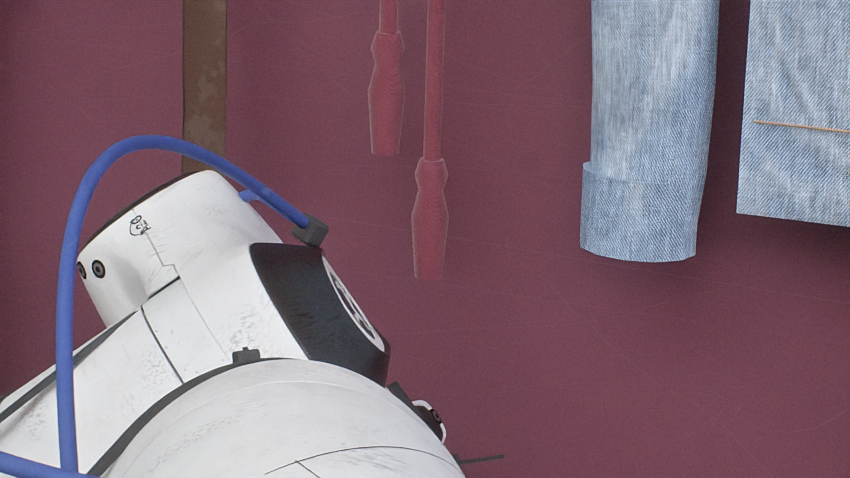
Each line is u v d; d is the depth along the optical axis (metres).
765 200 0.979
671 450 1.114
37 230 1.223
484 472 1.158
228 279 0.808
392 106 1.049
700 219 1.075
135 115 1.179
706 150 1.000
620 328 1.107
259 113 1.151
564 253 1.107
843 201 0.966
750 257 1.071
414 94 1.114
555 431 1.136
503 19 1.085
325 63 1.128
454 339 1.144
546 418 1.136
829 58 0.949
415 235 1.063
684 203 1.000
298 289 0.806
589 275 1.105
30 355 1.248
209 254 0.833
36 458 0.789
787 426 1.087
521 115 1.095
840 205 0.967
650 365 1.106
